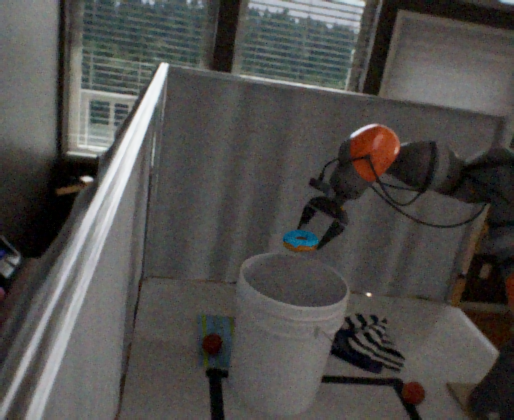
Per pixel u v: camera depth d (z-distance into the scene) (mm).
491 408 1496
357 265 2141
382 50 3297
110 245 860
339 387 1571
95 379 790
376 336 1818
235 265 2063
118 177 563
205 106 1814
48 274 390
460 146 1997
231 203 1963
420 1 3220
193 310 1842
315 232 2056
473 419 1515
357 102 1882
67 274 357
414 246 2128
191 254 2008
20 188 2486
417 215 2084
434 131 1961
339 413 1463
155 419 1330
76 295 332
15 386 250
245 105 1836
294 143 1902
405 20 3228
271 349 1332
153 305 1830
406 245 2130
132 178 1102
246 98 1828
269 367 1354
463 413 1551
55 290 333
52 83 2927
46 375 261
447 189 1469
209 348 1589
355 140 1364
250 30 3187
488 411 1500
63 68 3072
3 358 289
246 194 1956
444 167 1401
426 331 1968
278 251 2058
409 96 3410
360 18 3367
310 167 1955
